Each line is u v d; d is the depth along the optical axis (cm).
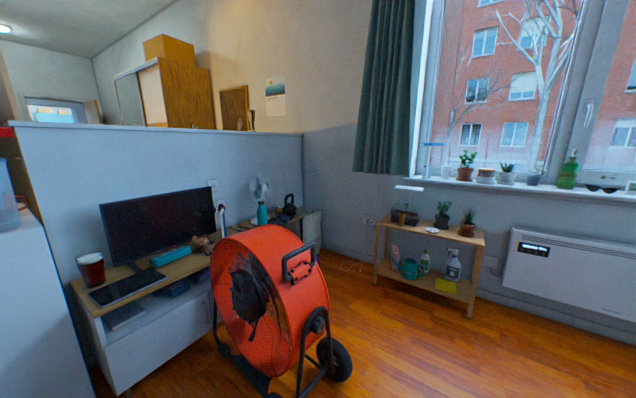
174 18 324.0
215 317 129.6
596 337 139.4
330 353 102.6
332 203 235.1
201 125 304.4
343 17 191.6
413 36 153.5
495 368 120.1
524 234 145.3
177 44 278.8
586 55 136.2
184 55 287.1
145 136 126.3
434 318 153.9
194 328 123.6
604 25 129.2
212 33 285.9
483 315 156.8
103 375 115.8
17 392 84.5
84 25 382.4
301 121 236.5
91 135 108.5
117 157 117.5
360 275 203.1
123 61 444.1
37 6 328.7
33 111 825.4
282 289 84.4
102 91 539.4
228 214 177.5
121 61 449.1
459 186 167.6
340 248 239.4
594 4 130.9
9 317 80.6
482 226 165.5
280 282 85.3
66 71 506.5
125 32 406.6
